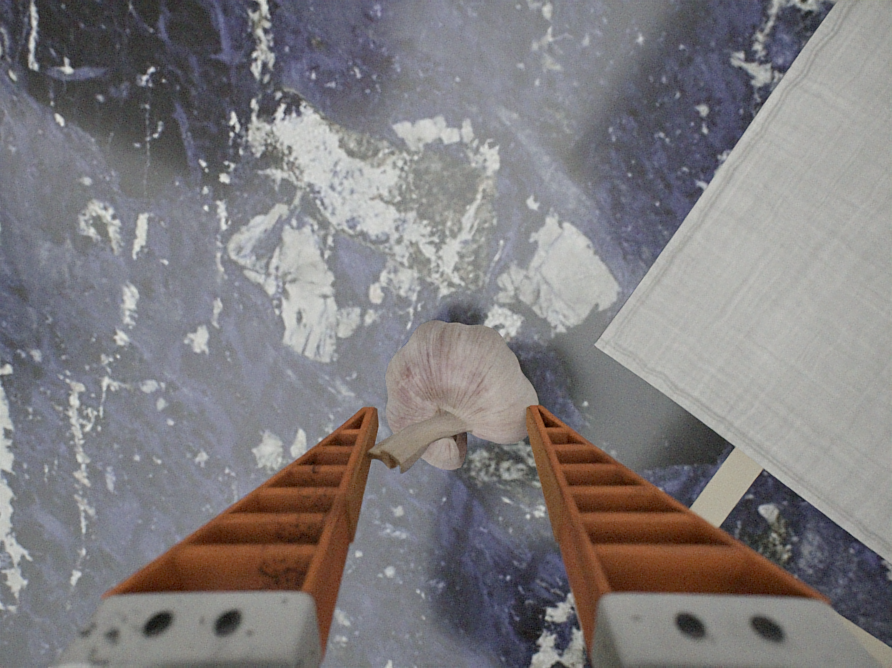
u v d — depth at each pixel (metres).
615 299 0.280
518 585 0.301
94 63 0.285
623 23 0.265
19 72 0.288
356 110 0.278
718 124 0.267
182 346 0.299
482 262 0.282
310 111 0.280
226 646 0.079
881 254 0.267
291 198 0.286
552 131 0.273
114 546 0.316
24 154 0.293
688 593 0.099
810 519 0.285
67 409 0.308
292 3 0.275
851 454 0.279
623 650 0.077
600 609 0.086
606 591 0.087
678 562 0.096
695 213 0.271
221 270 0.293
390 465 0.137
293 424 0.300
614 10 0.264
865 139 0.262
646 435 0.286
